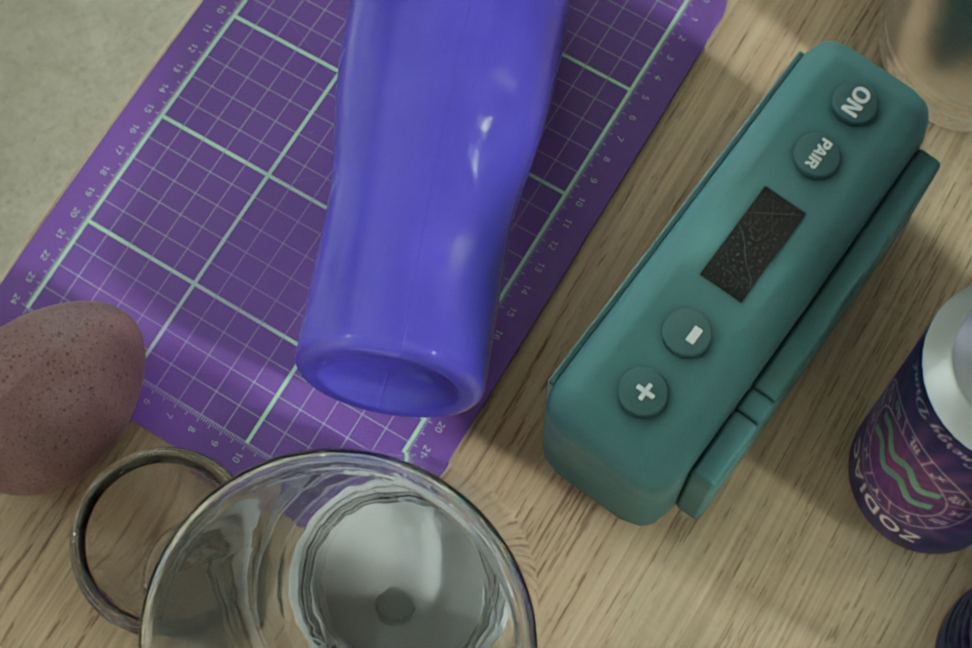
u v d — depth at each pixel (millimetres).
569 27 639
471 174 539
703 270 527
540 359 600
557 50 578
